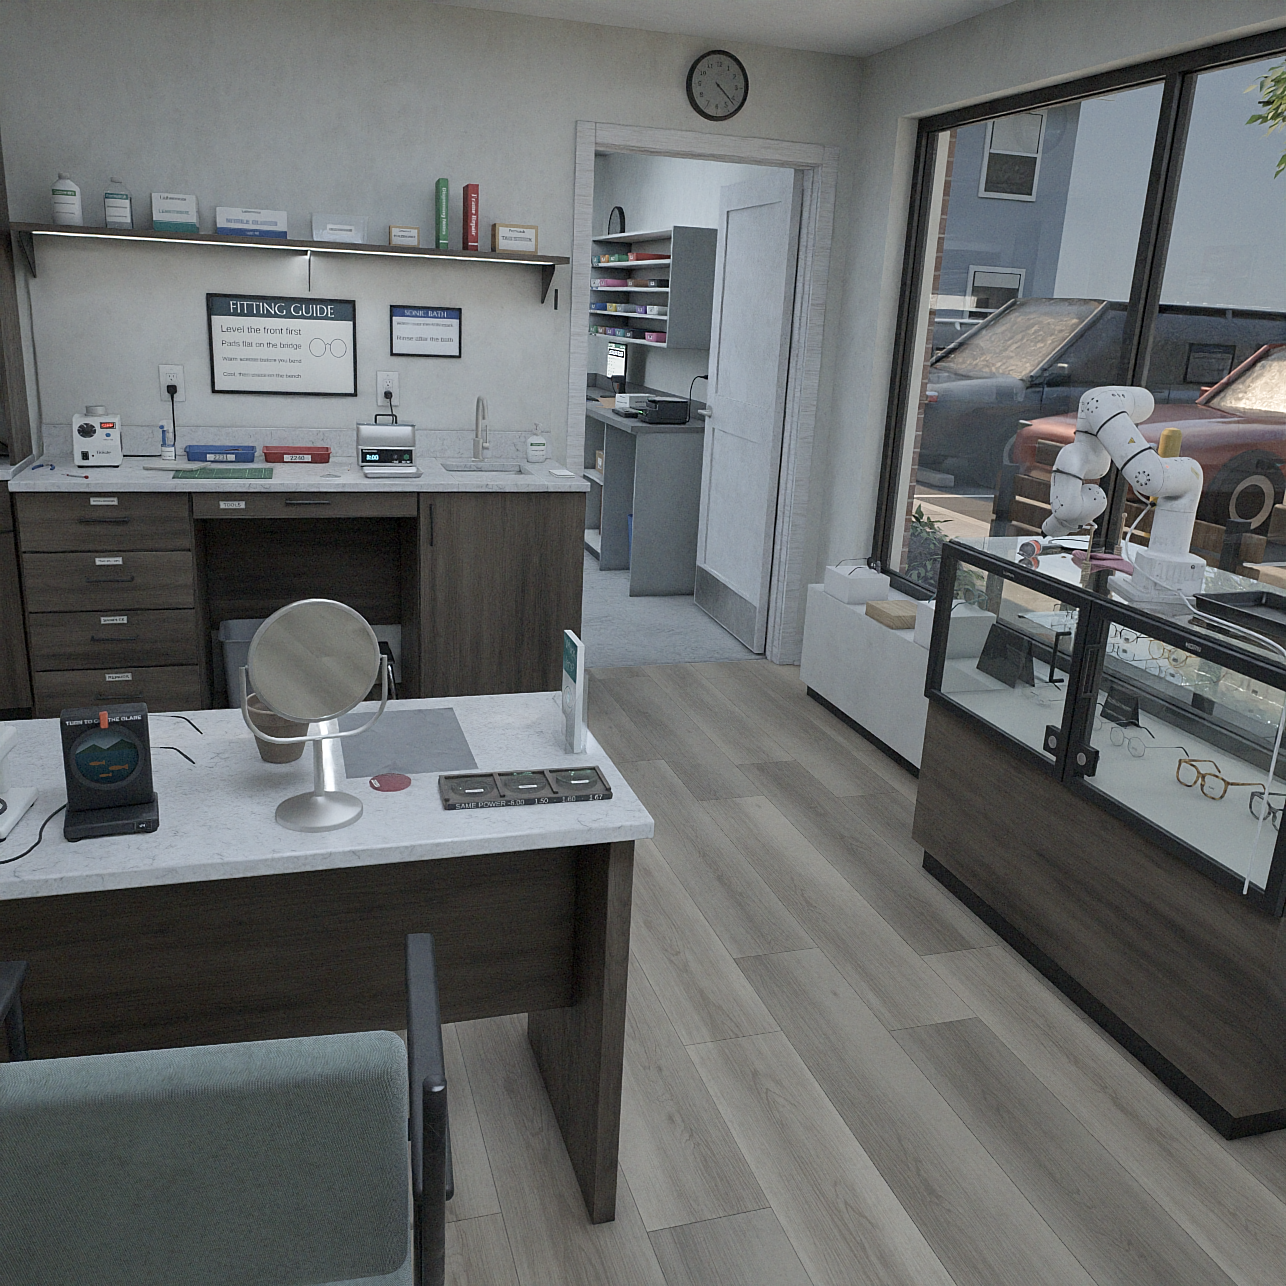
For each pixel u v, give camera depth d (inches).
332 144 155.27
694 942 110.70
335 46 152.05
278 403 162.15
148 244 151.70
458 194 161.83
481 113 159.73
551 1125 85.24
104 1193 39.63
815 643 177.61
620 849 68.61
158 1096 38.30
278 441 163.23
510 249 159.16
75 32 143.10
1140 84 124.65
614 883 69.16
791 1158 83.18
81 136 146.42
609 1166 75.21
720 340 216.96
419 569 152.30
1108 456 101.64
